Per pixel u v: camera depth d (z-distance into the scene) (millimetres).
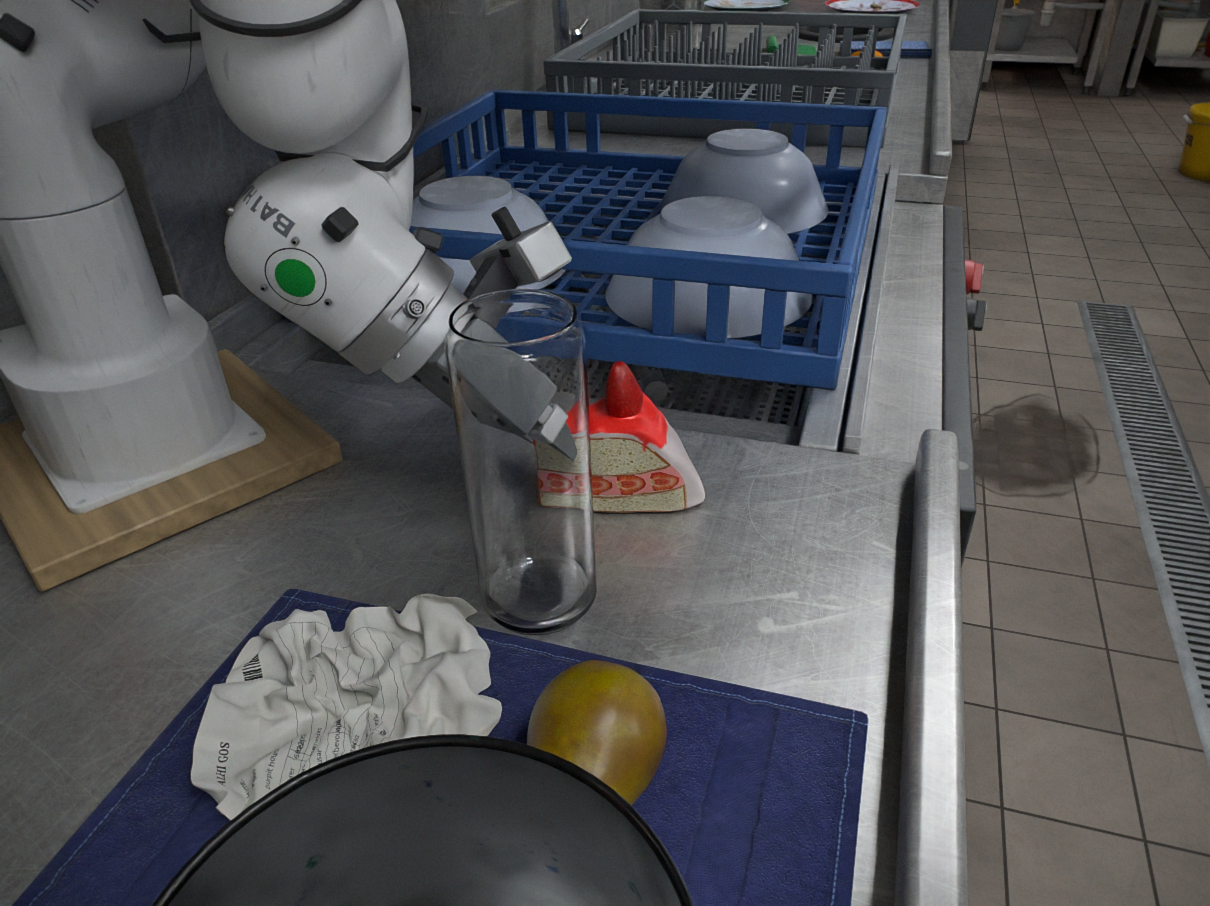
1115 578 1786
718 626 489
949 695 407
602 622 493
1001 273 3045
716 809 394
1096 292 2900
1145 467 2086
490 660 470
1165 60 4902
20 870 380
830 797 397
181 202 719
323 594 518
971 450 684
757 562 531
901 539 545
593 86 1498
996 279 3005
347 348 477
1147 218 3445
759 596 507
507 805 196
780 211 932
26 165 482
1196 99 4957
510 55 1465
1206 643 1631
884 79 1185
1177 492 2004
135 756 427
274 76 387
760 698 444
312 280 449
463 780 193
